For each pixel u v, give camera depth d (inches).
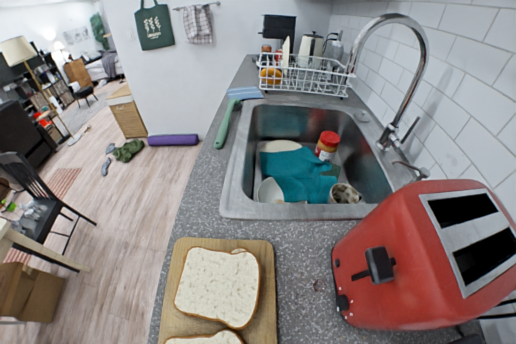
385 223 5.90
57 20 81.40
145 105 60.82
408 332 7.01
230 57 49.27
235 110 23.00
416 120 13.18
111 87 137.56
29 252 20.33
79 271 34.07
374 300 5.61
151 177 60.24
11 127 38.11
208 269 8.74
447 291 3.14
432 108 13.62
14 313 15.02
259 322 7.78
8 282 15.64
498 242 4.62
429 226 4.62
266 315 8.05
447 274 3.47
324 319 8.28
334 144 23.07
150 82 53.65
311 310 8.68
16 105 38.22
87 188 54.65
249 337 7.21
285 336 7.70
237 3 36.50
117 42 40.17
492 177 7.62
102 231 44.09
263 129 27.49
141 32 38.64
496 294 2.65
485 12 5.44
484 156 8.30
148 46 42.62
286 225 12.49
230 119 21.43
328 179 22.40
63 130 85.99
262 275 9.58
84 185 55.50
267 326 7.65
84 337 23.12
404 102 14.34
